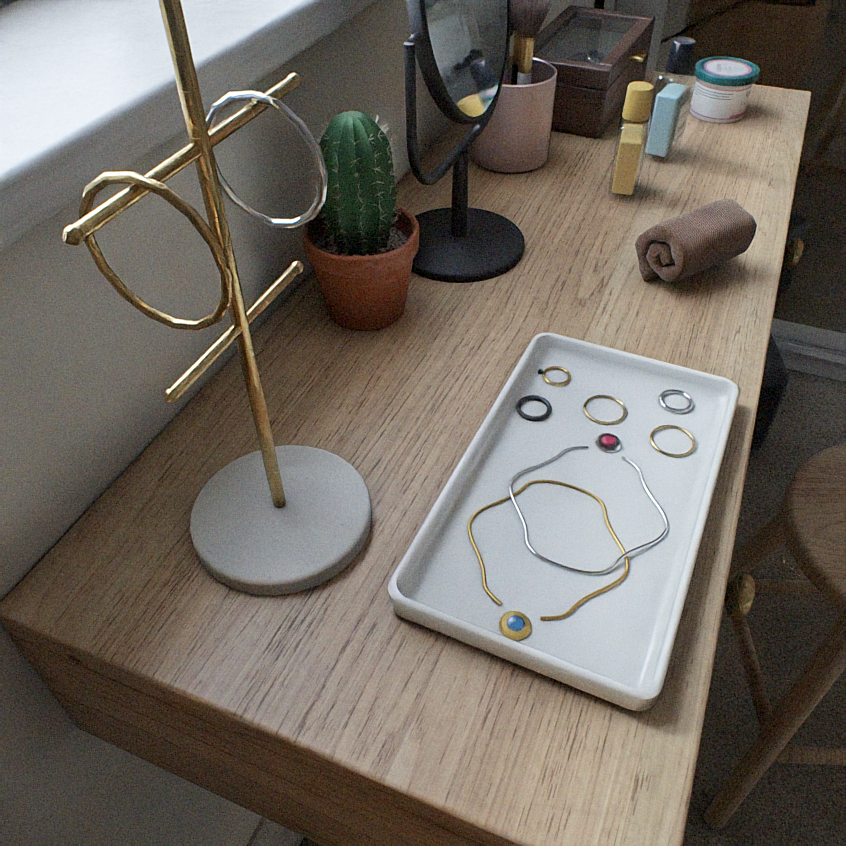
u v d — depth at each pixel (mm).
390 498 492
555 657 389
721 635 1266
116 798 617
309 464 496
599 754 374
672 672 404
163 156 470
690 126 887
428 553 453
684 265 618
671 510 475
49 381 433
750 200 762
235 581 438
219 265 292
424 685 401
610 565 447
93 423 476
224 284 298
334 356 596
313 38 533
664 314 629
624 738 379
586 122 859
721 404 542
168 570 454
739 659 1235
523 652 393
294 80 359
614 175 751
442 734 382
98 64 436
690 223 626
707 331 612
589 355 575
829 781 1098
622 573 443
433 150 852
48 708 509
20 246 391
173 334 526
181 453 523
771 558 1375
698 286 657
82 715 511
